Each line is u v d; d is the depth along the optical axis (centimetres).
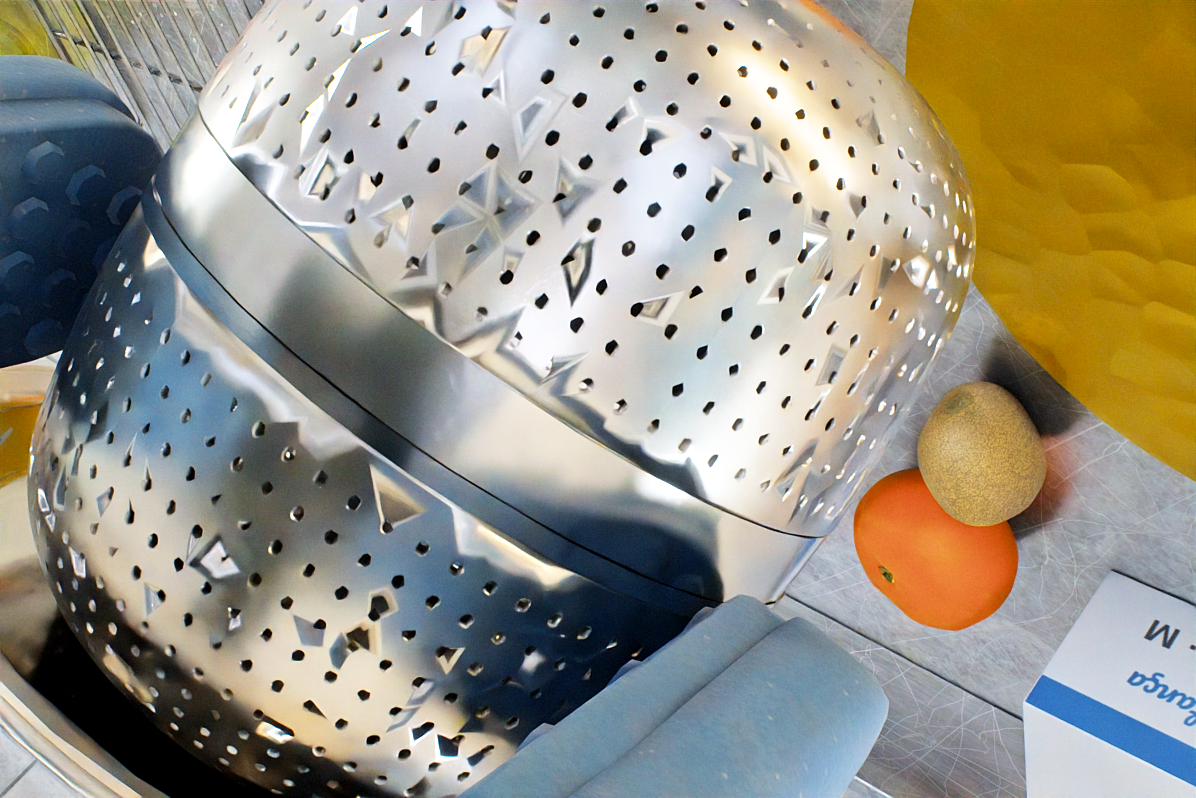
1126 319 47.3
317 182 8.1
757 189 7.9
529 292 7.8
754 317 8.1
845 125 8.1
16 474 11.4
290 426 8.1
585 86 7.8
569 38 7.8
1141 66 40.2
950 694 73.6
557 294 7.8
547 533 8.2
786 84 8.0
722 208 7.9
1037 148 44.6
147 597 8.6
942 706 73.3
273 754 8.7
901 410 9.4
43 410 9.7
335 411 8.1
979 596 58.6
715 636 8.0
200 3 70.6
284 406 8.2
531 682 8.6
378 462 8.1
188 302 8.5
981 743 71.6
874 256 8.3
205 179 8.7
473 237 7.8
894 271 8.5
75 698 9.4
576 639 8.6
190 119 9.3
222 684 8.6
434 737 8.7
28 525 10.9
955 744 71.9
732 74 7.9
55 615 10.1
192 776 9.5
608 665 8.8
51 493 9.2
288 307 8.1
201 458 8.4
